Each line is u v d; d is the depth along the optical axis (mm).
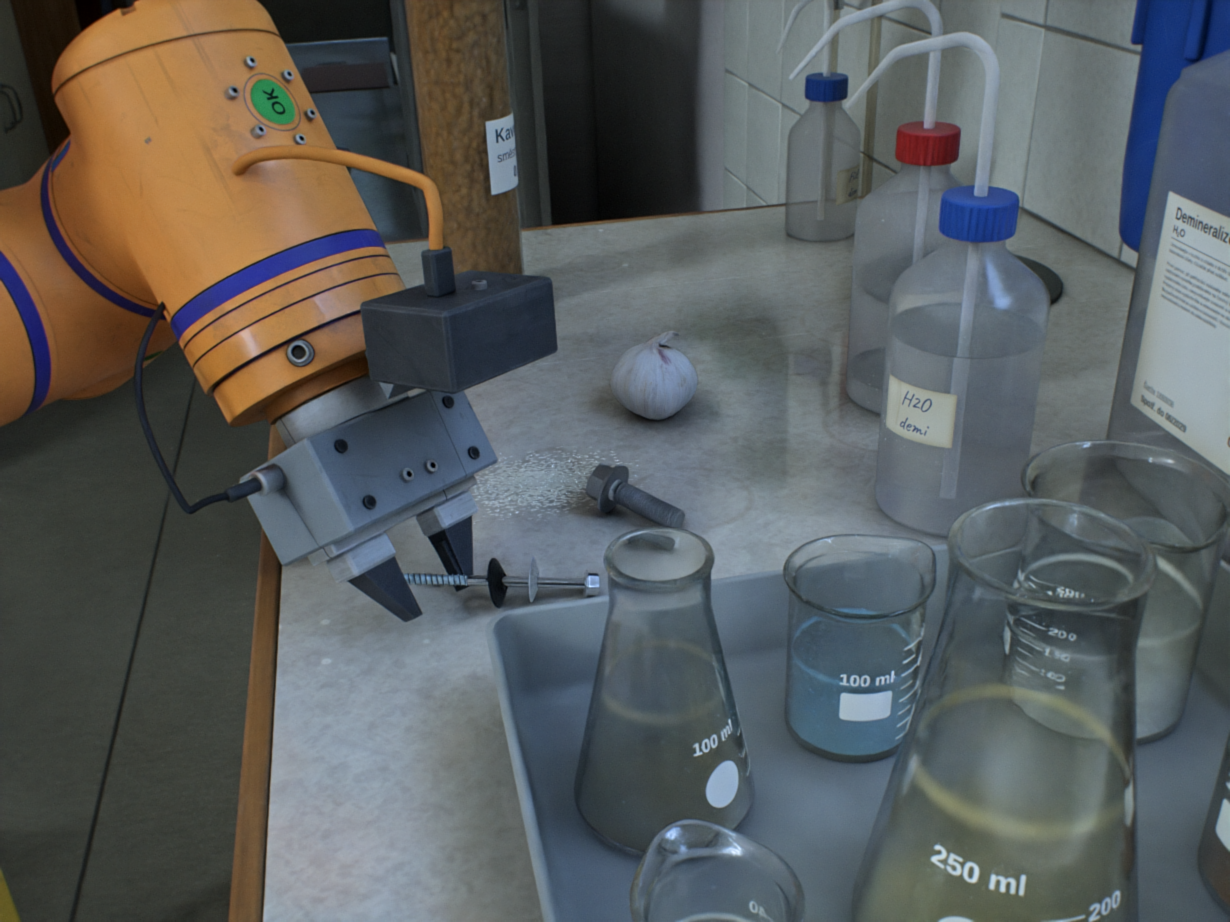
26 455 2635
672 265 977
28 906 1525
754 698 491
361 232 524
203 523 2352
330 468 498
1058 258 961
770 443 697
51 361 549
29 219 546
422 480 531
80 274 546
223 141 494
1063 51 984
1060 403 731
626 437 710
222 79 497
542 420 733
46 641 2024
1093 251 973
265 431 2701
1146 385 609
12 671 1955
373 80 6316
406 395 544
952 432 571
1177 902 394
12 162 4065
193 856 1590
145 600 2122
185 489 2475
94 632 2043
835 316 867
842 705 442
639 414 724
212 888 1540
